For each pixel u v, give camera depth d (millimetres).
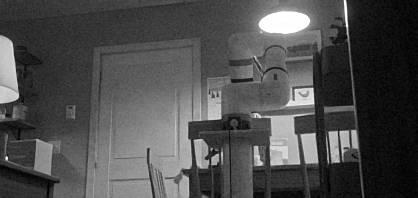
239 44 2667
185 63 4534
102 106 4580
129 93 4567
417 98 619
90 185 4385
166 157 4348
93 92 4616
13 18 4962
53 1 4648
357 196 1261
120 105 4553
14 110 4540
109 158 4437
